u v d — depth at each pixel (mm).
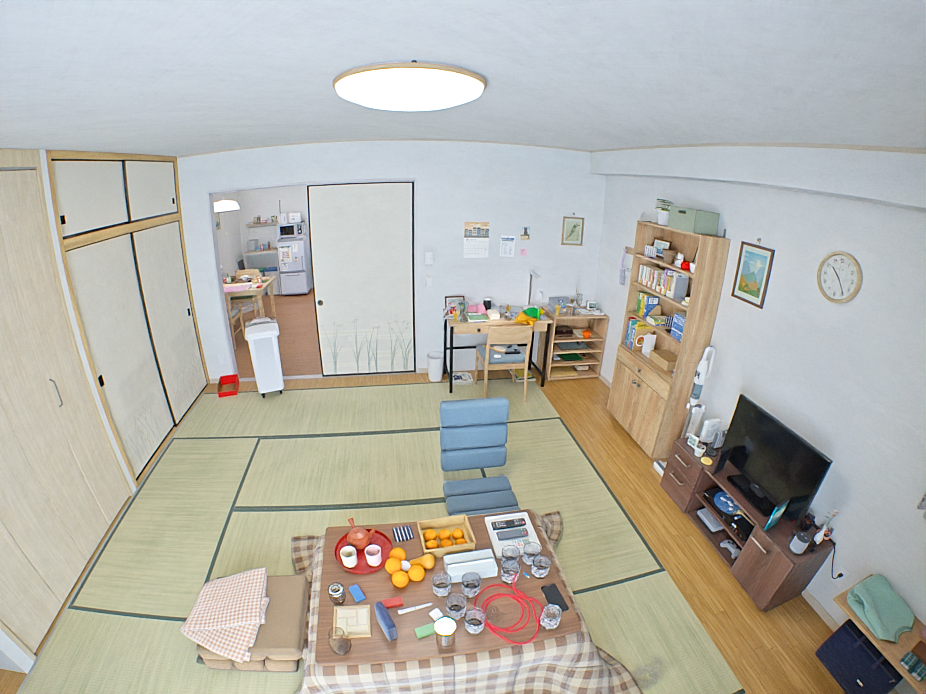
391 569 1647
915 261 1232
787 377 2065
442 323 4346
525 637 1414
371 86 1241
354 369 4397
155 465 2772
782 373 2103
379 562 1709
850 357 1629
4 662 1075
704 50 821
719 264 2508
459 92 1341
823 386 1806
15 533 1310
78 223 1954
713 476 2265
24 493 1422
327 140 3399
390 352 4396
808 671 1383
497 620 1489
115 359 2432
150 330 2908
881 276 1416
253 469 2883
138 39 671
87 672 1246
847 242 1583
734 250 2430
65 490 1743
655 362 3173
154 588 1791
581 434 3499
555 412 3834
